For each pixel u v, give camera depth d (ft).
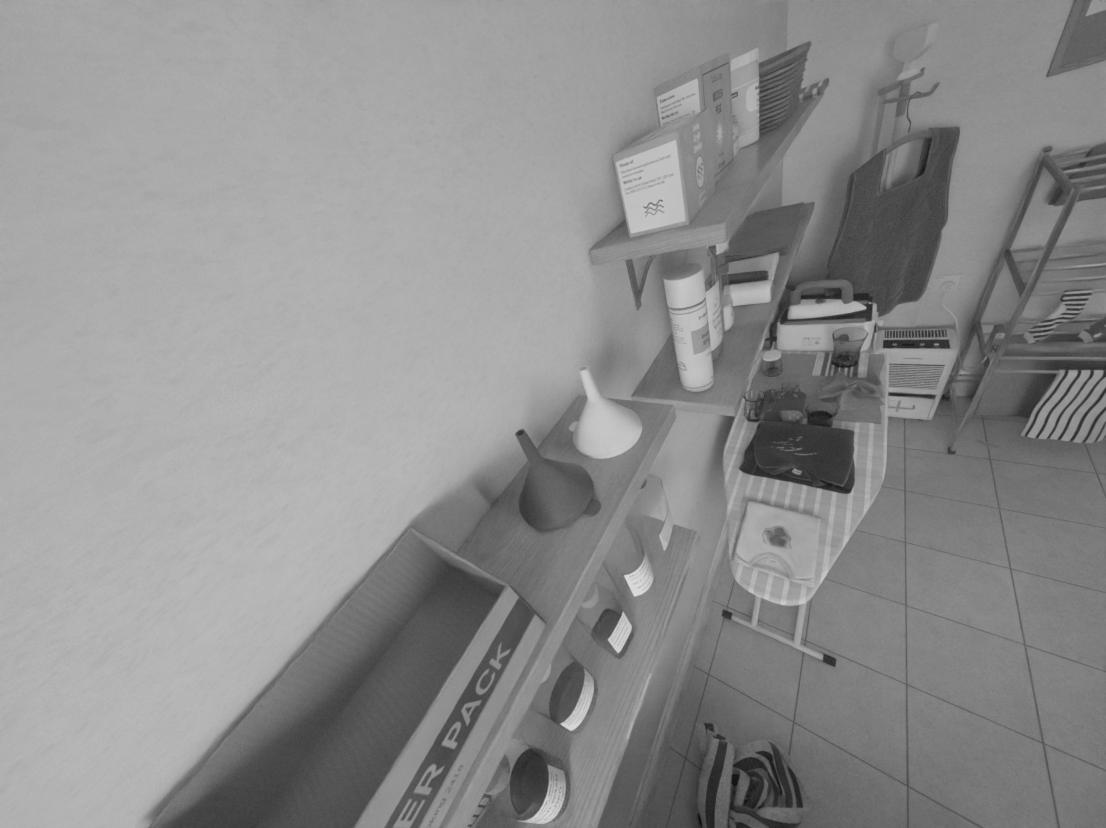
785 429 3.635
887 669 4.253
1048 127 4.247
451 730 0.809
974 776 3.496
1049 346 4.855
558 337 1.769
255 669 0.942
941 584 4.659
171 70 0.705
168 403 0.758
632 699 1.746
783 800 3.774
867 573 5.028
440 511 1.343
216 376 0.811
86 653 0.713
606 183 1.927
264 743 0.932
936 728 3.797
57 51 0.605
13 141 0.585
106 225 0.667
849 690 4.233
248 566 0.902
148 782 0.807
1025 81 4.126
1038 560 4.503
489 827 1.583
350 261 0.997
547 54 1.476
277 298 0.880
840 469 3.129
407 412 1.188
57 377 0.646
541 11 1.423
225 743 0.866
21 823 0.677
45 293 0.625
